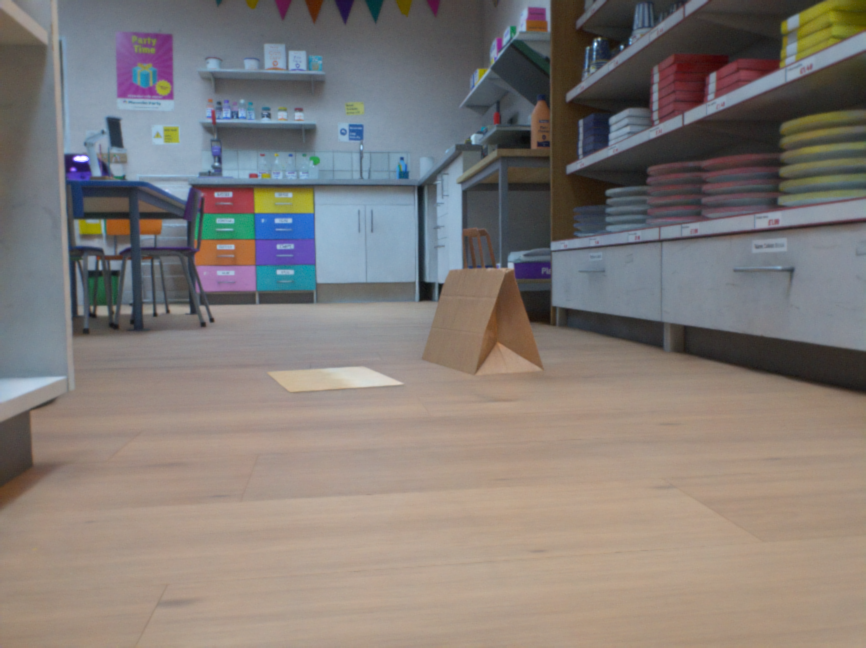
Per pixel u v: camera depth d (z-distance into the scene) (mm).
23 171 838
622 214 2453
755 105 1814
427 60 6082
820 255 1352
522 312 1636
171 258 5887
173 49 5789
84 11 5677
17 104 833
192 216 3183
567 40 2926
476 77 5556
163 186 5843
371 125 6049
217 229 5324
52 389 813
